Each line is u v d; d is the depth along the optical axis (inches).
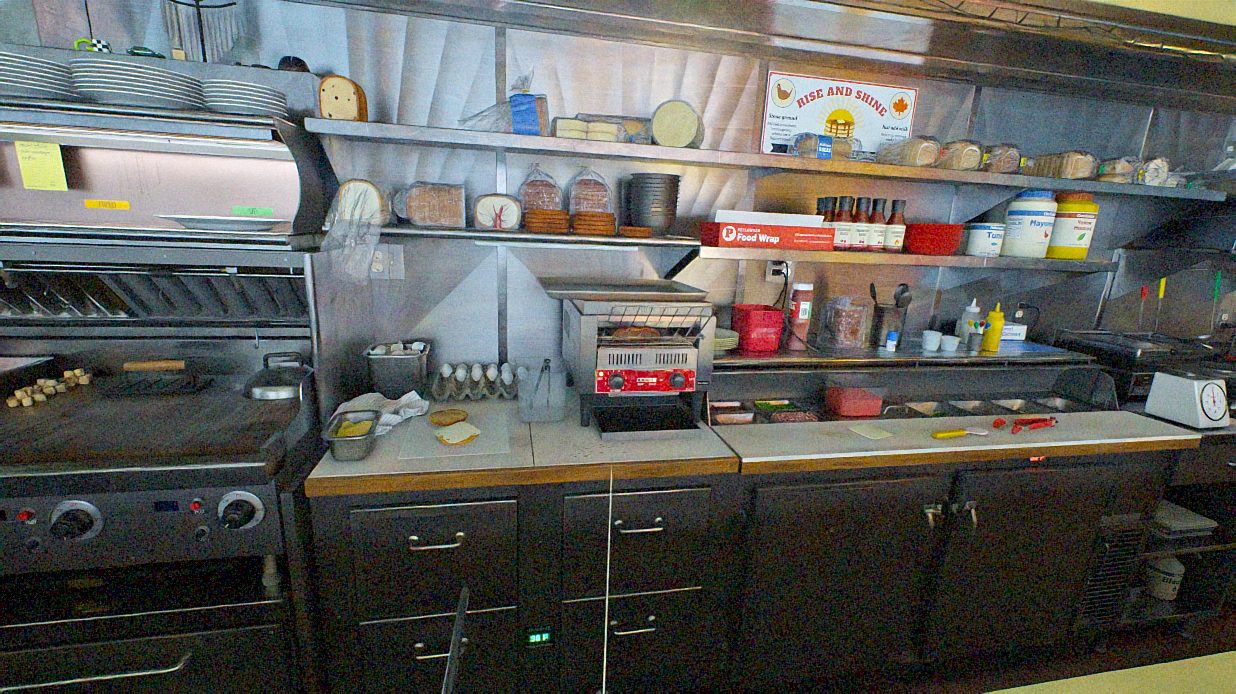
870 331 76.57
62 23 51.98
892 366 73.16
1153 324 96.73
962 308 87.14
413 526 45.56
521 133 57.28
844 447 54.13
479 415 58.08
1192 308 97.74
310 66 60.34
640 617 52.96
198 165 53.32
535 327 73.20
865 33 60.90
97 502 39.13
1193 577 78.95
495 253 69.65
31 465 39.83
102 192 52.23
